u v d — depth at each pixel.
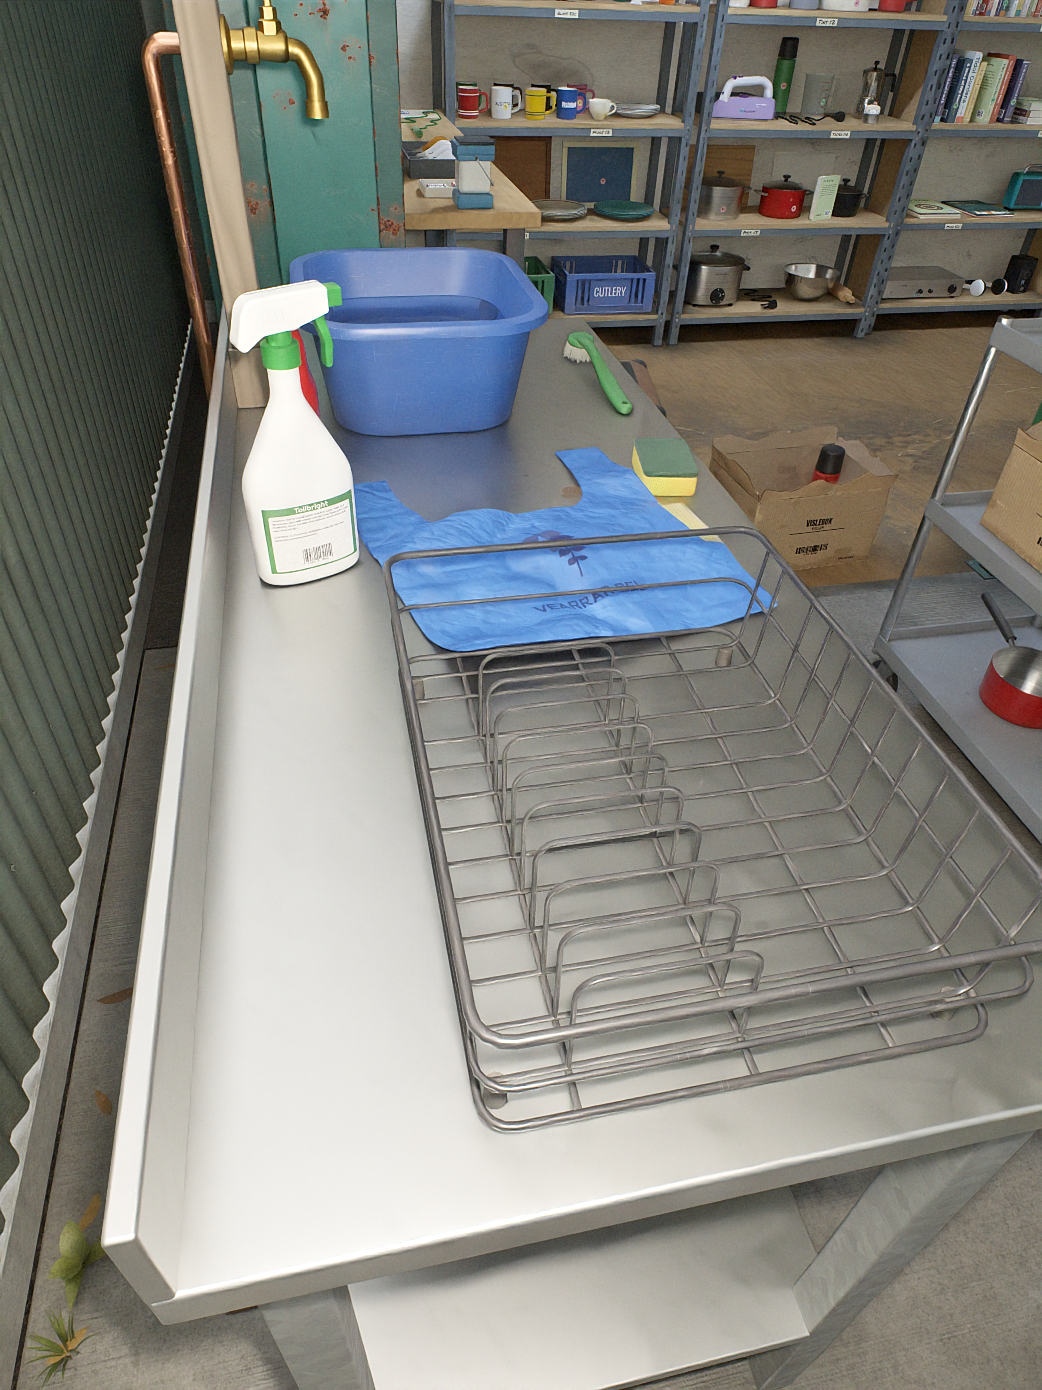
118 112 2.633
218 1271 0.421
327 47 1.464
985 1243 1.220
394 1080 0.495
